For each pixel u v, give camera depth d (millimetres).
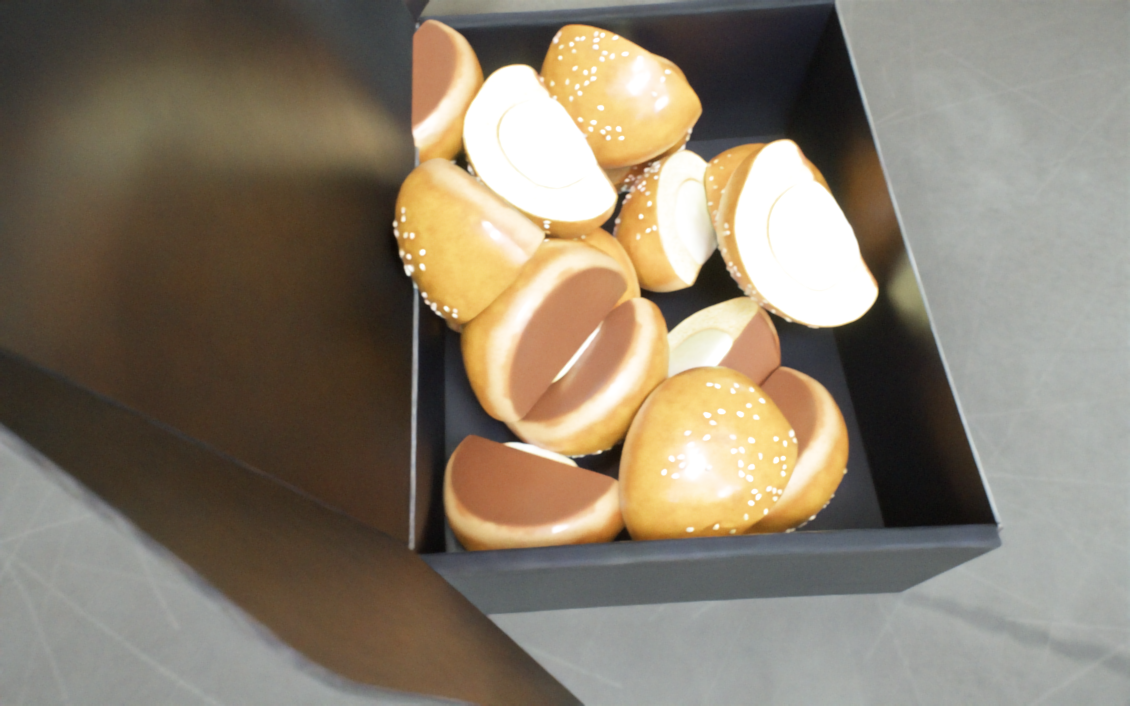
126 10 241
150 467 167
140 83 239
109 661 441
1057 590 451
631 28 502
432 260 356
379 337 356
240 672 437
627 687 430
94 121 219
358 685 124
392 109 423
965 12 645
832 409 423
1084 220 558
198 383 237
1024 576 455
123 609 453
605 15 494
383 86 418
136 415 213
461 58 461
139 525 126
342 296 331
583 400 409
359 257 352
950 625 443
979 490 366
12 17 202
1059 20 638
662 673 433
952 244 551
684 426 377
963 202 566
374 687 129
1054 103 603
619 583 387
